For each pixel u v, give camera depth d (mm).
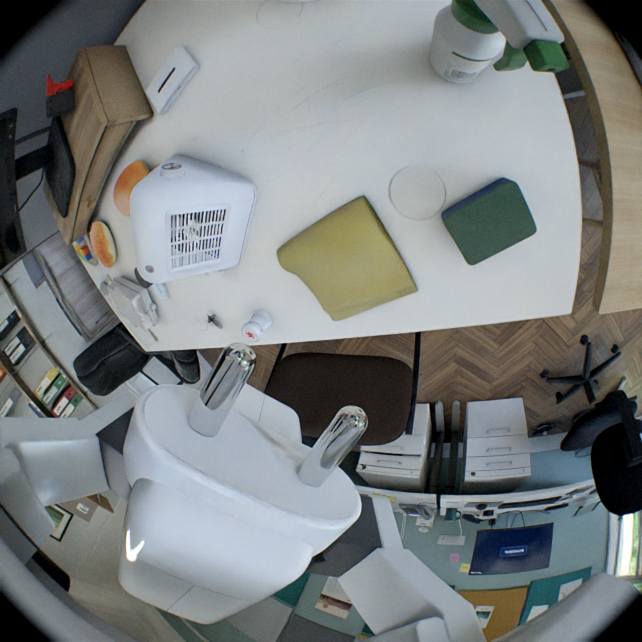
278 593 1186
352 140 212
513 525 1015
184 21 101
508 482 943
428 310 323
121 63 128
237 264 383
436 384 1465
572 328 826
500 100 120
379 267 298
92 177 258
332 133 212
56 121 131
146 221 217
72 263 1246
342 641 665
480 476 998
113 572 882
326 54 144
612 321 657
